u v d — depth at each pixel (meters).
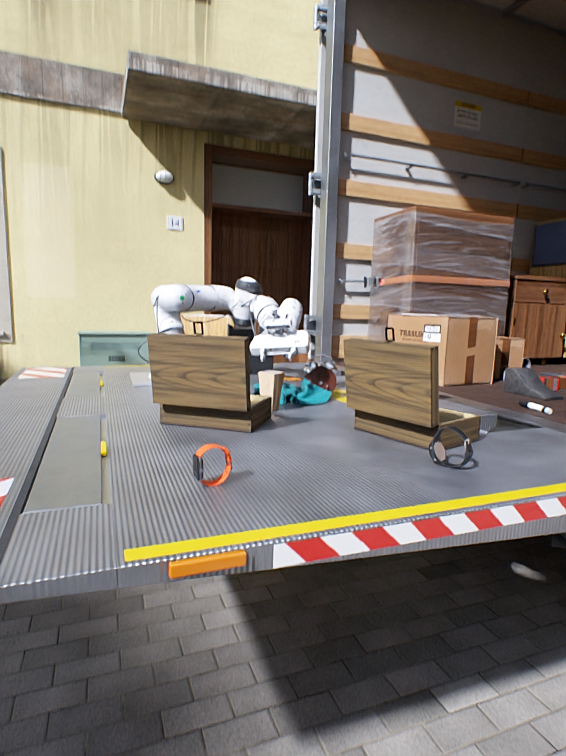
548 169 3.326
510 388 1.914
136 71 3.197
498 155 3.131
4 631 1.699
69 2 3.774
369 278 2.814
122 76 3.966
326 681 1.511
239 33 4.273
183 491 0.806
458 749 1.288
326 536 0.669
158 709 1.389
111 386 1.814
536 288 2.889
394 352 1.071
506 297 2.895
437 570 2.181
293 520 0.707
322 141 2.781
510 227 2.691
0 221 3.818
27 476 0.854
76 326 4.152
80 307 4.141
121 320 4.280
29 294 3.983
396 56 2.762
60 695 1.429
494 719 1.386
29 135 3.812
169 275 4.372
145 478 0.861
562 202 3.419
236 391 1.143
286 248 4.993
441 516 0.743
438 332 2.039
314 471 0.924
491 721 1.379
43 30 3.740
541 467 0.986
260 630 1.741
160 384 1.193
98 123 3.976
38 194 3.897
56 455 0.980
